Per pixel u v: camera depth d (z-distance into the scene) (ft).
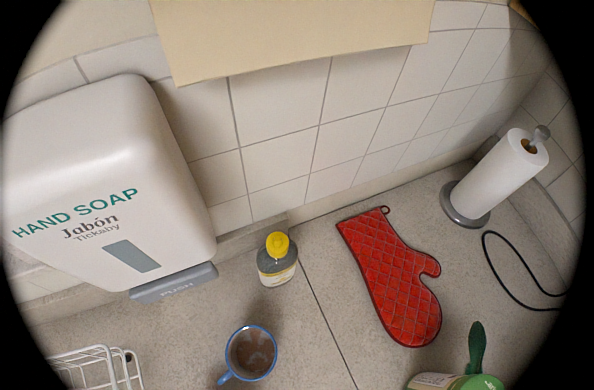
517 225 2.052
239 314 1.626
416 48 0.942
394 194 2.163
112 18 0.511
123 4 0.498
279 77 0.818
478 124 1.812
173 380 1.399
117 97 0.521
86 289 1.338
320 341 1.562
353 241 1.837
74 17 0.465
